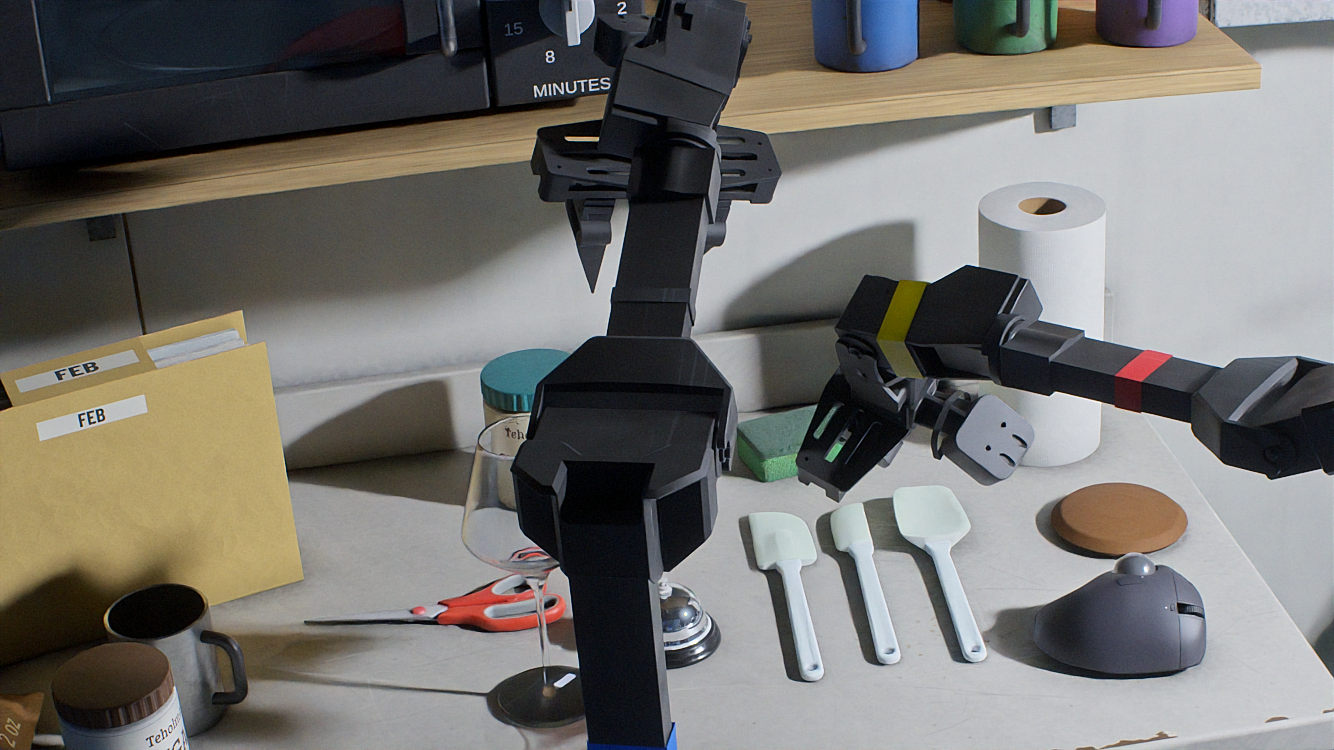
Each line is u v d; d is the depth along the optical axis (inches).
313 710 69.04
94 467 70.28
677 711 68.17
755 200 55.80
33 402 68.35
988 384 79.63
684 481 43.11
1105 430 82.11
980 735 66.39
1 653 71.59
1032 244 75.68
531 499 44.23
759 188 55.49
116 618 67.85
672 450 43.93
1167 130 82.74
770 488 79.55
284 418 81.21
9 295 77.78
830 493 60.69
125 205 60.79
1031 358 53.91
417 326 81.37
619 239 81.11
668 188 48.38
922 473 79.98
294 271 79.44
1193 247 85.39
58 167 62.29
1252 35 81.38
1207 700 67.30
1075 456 80.07
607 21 55.68
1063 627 68.82
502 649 71.52
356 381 81.32
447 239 79.91
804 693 68.68
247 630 73.14
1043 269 76.09
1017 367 54.28
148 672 64.03
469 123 63.07
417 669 70.75
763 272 82.78
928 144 81.38
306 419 81.39
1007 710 67.40
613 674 45.41
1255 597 72.04
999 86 63.76
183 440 71.32
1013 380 54.53
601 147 49.92
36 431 68.81
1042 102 64.20
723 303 83.12
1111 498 76.28
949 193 82.50
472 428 82.80
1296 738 66.39
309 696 69.70
